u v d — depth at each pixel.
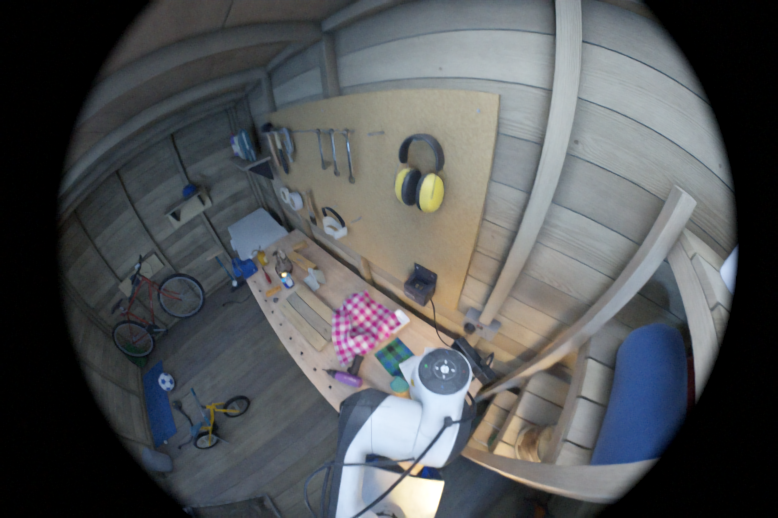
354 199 0.814
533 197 0.377
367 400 0.222
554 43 0.198
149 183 1.146
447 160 0.457
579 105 0.240
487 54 0.299
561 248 0.420
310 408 1.284
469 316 0.747
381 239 0.837
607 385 0.238
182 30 0.129
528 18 0.194
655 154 0.159
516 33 0.232
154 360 1.197
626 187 0.240
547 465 0.147
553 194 0.378
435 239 0.629
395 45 0.404
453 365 0.226
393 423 0.193
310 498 0.643
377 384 0.777
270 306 1.103
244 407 1.137
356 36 0.442
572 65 0.183
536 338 0.617
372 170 0.650
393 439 0.178
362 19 0.391
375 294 1.170
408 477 0.485
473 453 0.444
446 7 0.268
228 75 0.623
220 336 1.720
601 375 0.264
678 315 0.172
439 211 0.560
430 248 0.667
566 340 0.418
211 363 1.440
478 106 0.337
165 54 0.147
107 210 0.716
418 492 0.423
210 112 1.277
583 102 0.231
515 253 0.479
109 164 0.405
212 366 1.417
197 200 1.716
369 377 0.803
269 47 0.509
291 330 0.985
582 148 0.281
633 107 0.156
